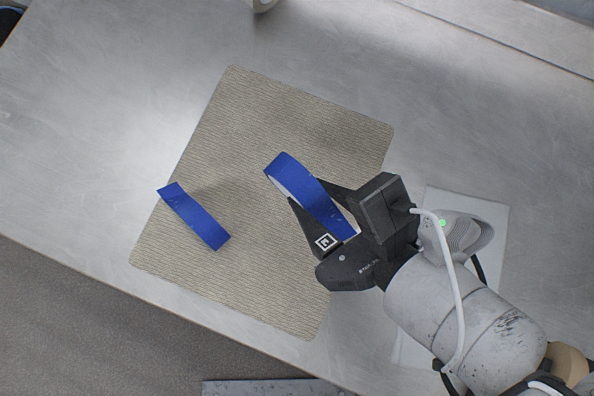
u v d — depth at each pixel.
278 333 0.610
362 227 0.337
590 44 0.660
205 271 0.625
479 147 0.689
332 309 0.620
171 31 0.722
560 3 0.700
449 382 0.316
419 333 0.327
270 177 0.497
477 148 0.689
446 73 0.719
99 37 0.715
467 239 0.335
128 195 0.651
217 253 0.631
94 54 0.707
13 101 0.682
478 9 0.689
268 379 1.429
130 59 0.707
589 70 0.708
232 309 0.613
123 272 0.623
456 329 0.302
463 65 0.724
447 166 0.680
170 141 0.674
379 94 0.706
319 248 0.410
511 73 0.724
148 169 0.662
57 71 0.697
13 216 0.637
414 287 0.329
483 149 0.689
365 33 0.733
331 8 0.743
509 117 0.704
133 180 0.657
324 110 0.693
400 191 0.327
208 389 1.408
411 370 0.604
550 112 0.709
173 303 0.615
